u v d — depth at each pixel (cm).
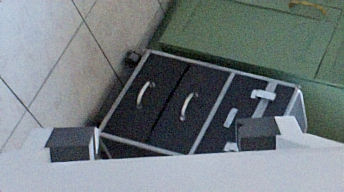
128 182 12.3
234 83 247.5
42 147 16.4
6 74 201.9
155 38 273.1
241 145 17.3
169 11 279.6
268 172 12.8
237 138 18.4
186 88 247.4
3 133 206.2
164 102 244.5
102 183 12.3
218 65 263.4
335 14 263.9
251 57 256.6
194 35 264.9
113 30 247.7
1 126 204.8
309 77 250.1
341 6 265.7
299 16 265.7
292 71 251.9
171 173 12.7
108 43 246.6
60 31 220.4
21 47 205.3
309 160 13.3
